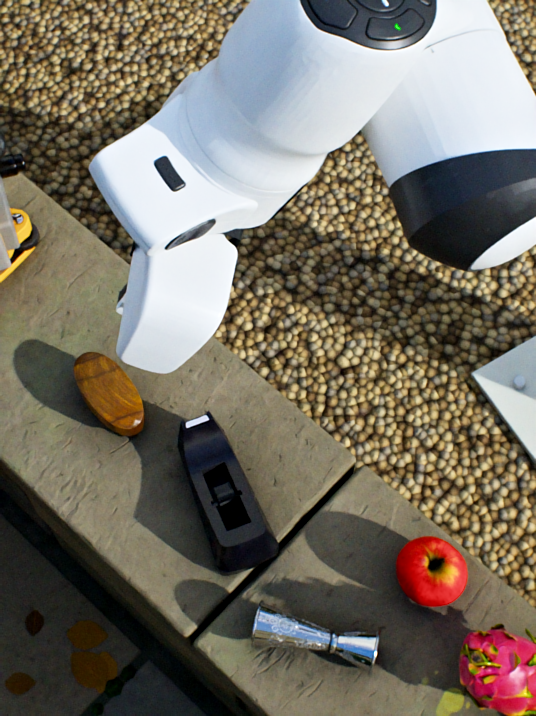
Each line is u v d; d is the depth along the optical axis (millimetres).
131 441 1238
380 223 1886
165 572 1178
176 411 1252
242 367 1274
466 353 1788
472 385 1766
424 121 640
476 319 1813
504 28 2055
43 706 1662
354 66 576
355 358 1785
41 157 1943
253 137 632
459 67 638
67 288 1316
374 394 1760
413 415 1745
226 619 1158
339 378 1771
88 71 2018
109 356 1280
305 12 572
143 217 655
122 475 1222
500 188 623
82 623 1712
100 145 1953
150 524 1199
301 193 1911
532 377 1757
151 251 662
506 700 1061
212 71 650
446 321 1811
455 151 633
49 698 1667
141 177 660
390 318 1814
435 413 1747
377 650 1144
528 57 2028
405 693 1127
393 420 1742
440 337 1800
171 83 2006
